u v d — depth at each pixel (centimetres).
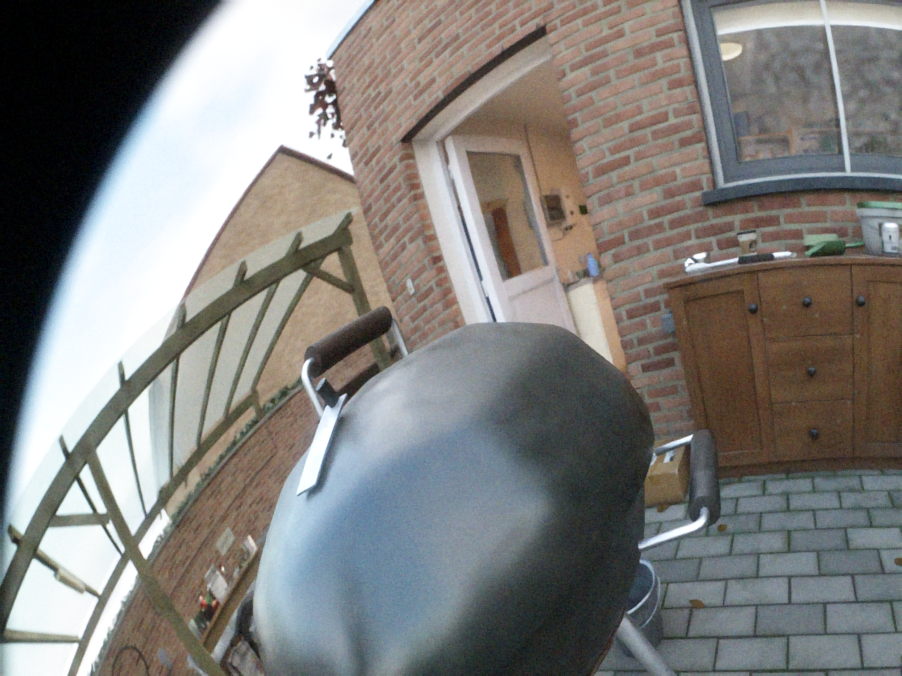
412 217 102.3
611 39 59.6
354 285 160.6
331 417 14.4
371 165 69.3
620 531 27.9
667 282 113.1
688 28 62.0
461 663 17.5
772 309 117.9
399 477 15.0
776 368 133.3
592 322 264.8
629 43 62.3
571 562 21.6
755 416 149.0
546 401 21.1
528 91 115.8
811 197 110.5
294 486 14.0
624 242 130.1
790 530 144.1
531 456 19.8
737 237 127.0
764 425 150.4
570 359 24.2
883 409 137.8
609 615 30.0
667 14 52.8
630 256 134.7
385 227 100.4
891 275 101.4
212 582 95.6
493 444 18.2
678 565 143.0
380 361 215.6
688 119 90.4
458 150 99.8
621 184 111.1
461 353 19.3
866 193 104.9
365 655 14.7
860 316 114.2
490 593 18.2
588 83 74.5
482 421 17.9
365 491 14.1
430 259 122.1
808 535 140.2
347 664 14.2
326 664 13.8
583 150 97.9
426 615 16.1
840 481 157.7
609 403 25.7
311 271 113.7
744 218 121.0
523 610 19.5
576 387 23.4
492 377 18.8
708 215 121.2
